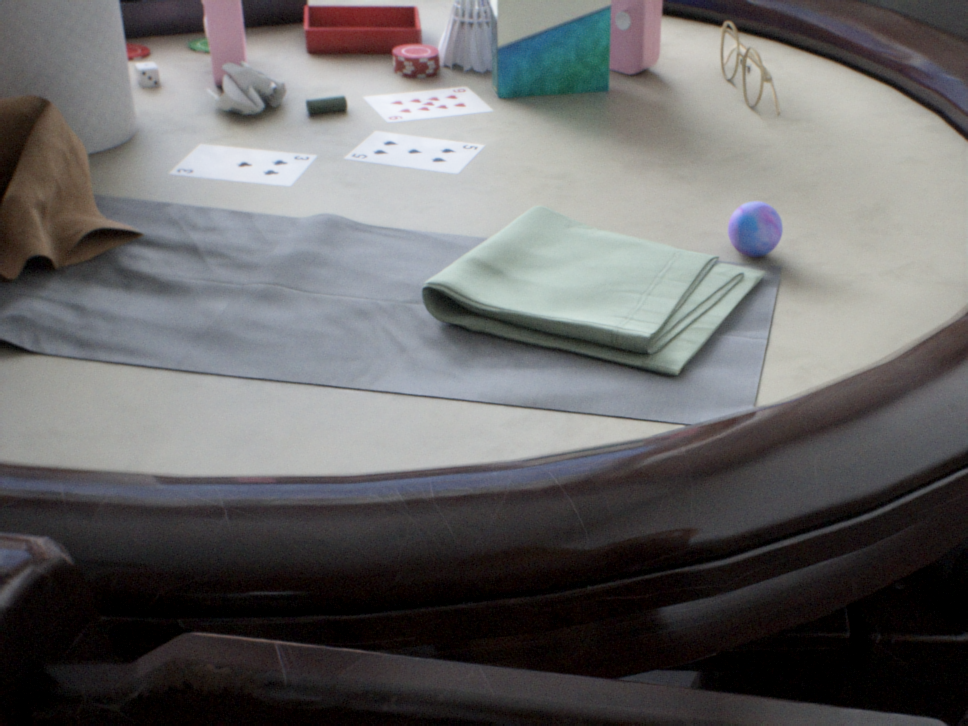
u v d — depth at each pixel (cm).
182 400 92.7
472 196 119.8
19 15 117.2
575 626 82.9
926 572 128.5
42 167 107.8
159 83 137.0
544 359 98.2
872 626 122.2
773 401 94.8
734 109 137.6
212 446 88.5
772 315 104.5
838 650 122.2
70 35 119.3
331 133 129.6
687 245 113.5
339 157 125.4
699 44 152.5
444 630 77.7
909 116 137.1
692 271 107.5
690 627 85.9
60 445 88.1
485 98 138.0
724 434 83.9
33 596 61.8
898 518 86.8
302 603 75.5
